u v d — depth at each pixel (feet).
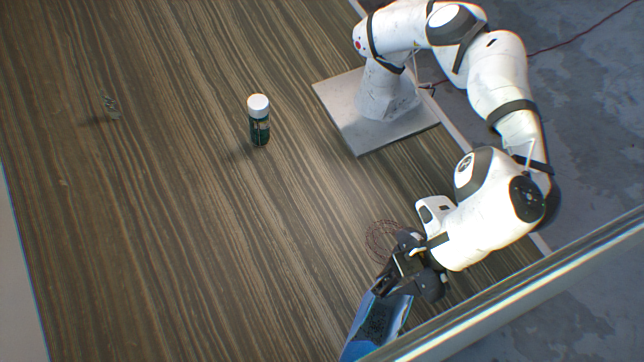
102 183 4.777
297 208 4.766
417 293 2.877
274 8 6.131
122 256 4.424
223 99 5.374
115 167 4.873
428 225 2.673
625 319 6.813
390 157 5.125
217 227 4.618
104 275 4.328
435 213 2.654
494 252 4.658
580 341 6.624
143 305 4.218
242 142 5.109
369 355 1.750
